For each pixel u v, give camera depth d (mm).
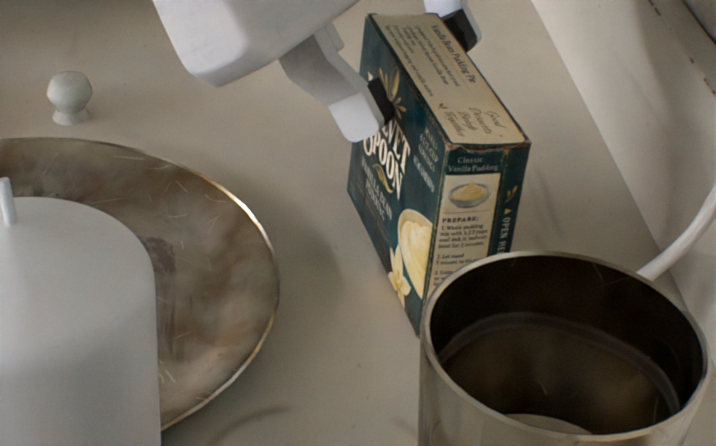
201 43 434
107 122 621
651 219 564
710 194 458
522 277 313
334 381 471
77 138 606
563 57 705
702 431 458
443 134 452
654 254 553
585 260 310
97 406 300
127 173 569
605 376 321
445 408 273
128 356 302
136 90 649
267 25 430
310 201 572
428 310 289
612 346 316
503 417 260
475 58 703
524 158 458
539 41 728
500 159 453
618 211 581
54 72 661
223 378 451
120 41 696
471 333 315
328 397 464
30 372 284
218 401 458
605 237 562
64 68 666
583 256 311
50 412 292
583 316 317
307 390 466
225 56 431
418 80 484
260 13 428
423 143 467
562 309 318
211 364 464
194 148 605
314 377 473
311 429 449
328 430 449
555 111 658
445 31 523
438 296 294
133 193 562
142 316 304
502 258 309
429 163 463
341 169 597
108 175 569
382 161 516
